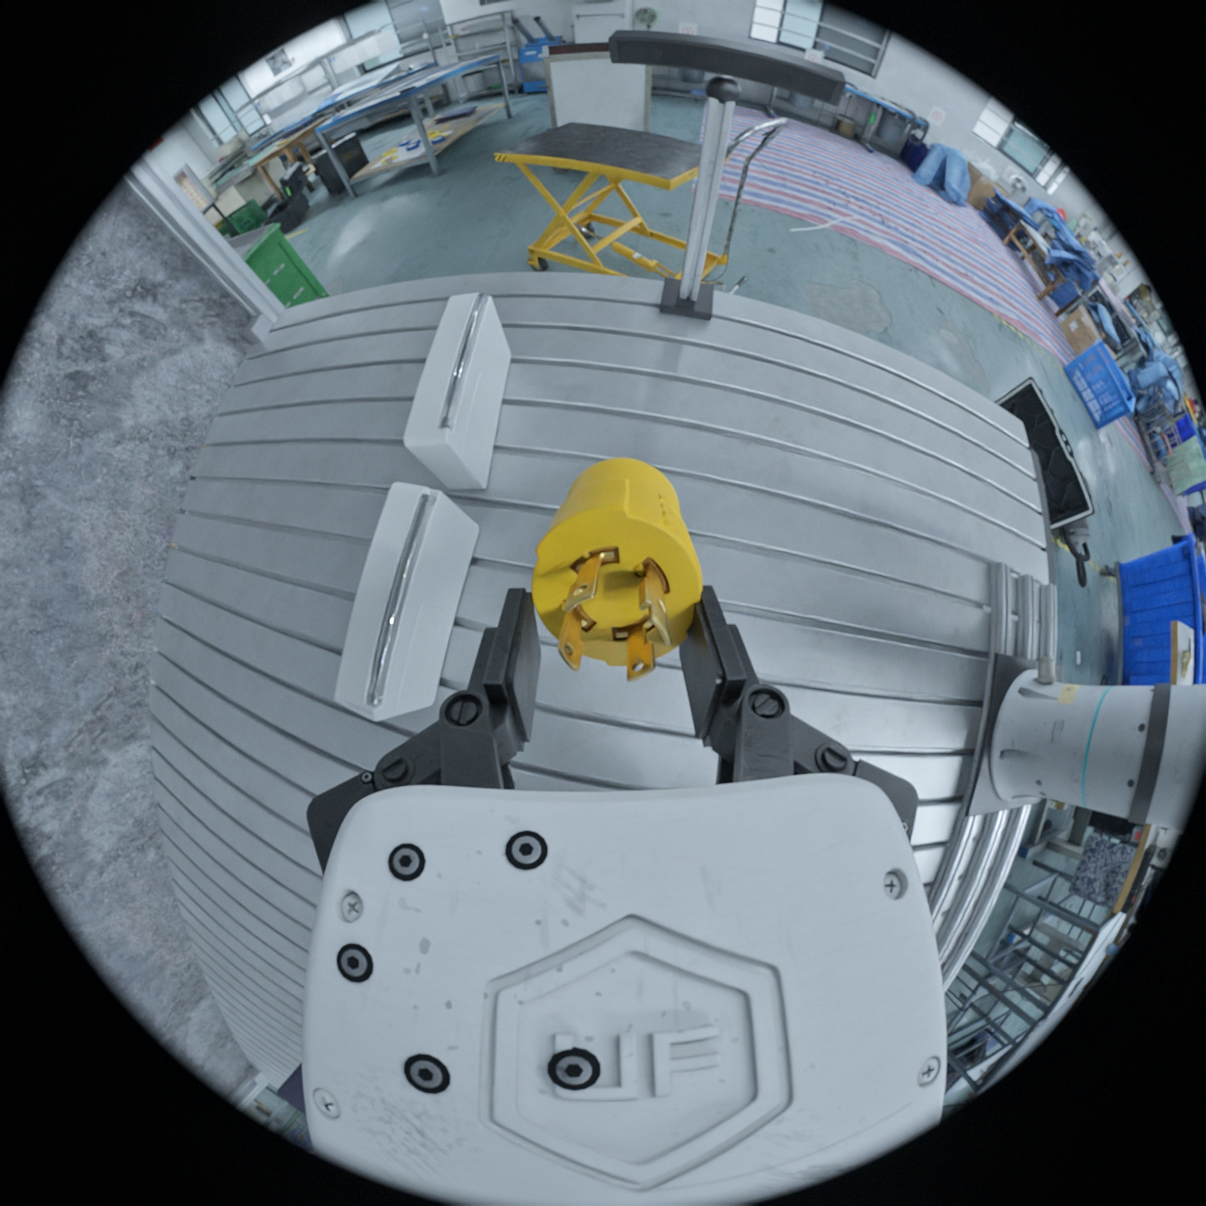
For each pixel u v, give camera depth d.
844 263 1.385
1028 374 1.274
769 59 0.071
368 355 0.380
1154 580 0.616
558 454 0.353
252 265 0.654
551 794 0.057
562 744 0.309
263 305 0.372
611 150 0.741
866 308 1.328
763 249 1.397
